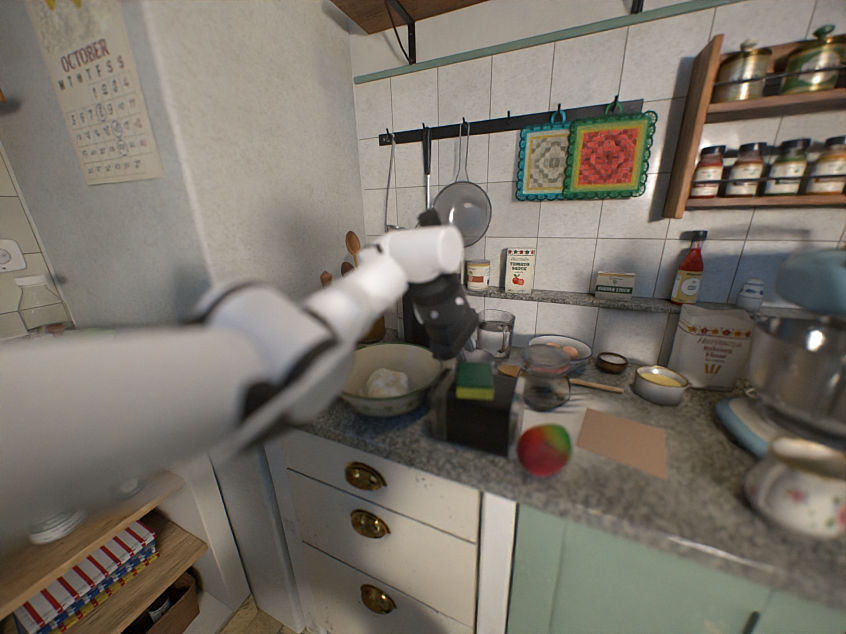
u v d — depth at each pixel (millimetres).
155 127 557
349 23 904
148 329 790
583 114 737
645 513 410
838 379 389
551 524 479
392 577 696
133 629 921
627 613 481
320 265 905
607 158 750
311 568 839
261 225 715
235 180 648
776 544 369
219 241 630
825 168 575
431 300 481
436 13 799
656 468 477
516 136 813
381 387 601
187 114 555
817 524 347
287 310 276
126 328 837
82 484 142
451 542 583
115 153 621
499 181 862
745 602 395
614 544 445
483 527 551
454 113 856
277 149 733
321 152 863
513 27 754
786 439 396
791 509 359
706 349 650
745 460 491
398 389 616
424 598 671
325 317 317
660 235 754
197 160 578
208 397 194
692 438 540
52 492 131
